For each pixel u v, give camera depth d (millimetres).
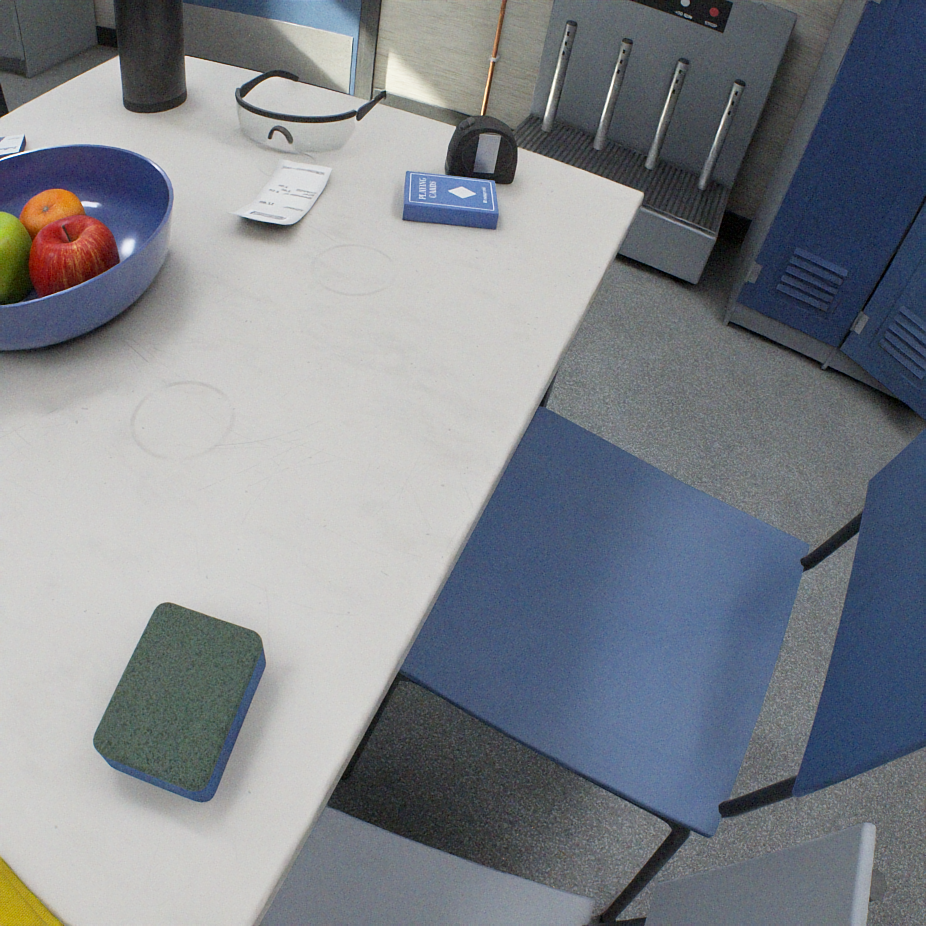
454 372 591
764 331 1877
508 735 706
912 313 1583
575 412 1625
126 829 344
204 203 692
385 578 467
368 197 733
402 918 578
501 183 785
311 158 769
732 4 1658
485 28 2071
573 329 648
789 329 1840
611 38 1860
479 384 586
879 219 1515
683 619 810
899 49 1244
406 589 464
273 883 342
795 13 1647
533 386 594
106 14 2491
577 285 689
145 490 479
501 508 868
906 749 440
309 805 372
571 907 596
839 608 1397
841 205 1537
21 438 488
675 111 1937
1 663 386
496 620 778
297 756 388
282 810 367
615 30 1839
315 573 461
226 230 668
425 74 2256
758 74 1762
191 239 653
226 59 2469
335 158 775
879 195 1477
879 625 579
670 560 861
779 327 1849
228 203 697
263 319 598
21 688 379
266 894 338
